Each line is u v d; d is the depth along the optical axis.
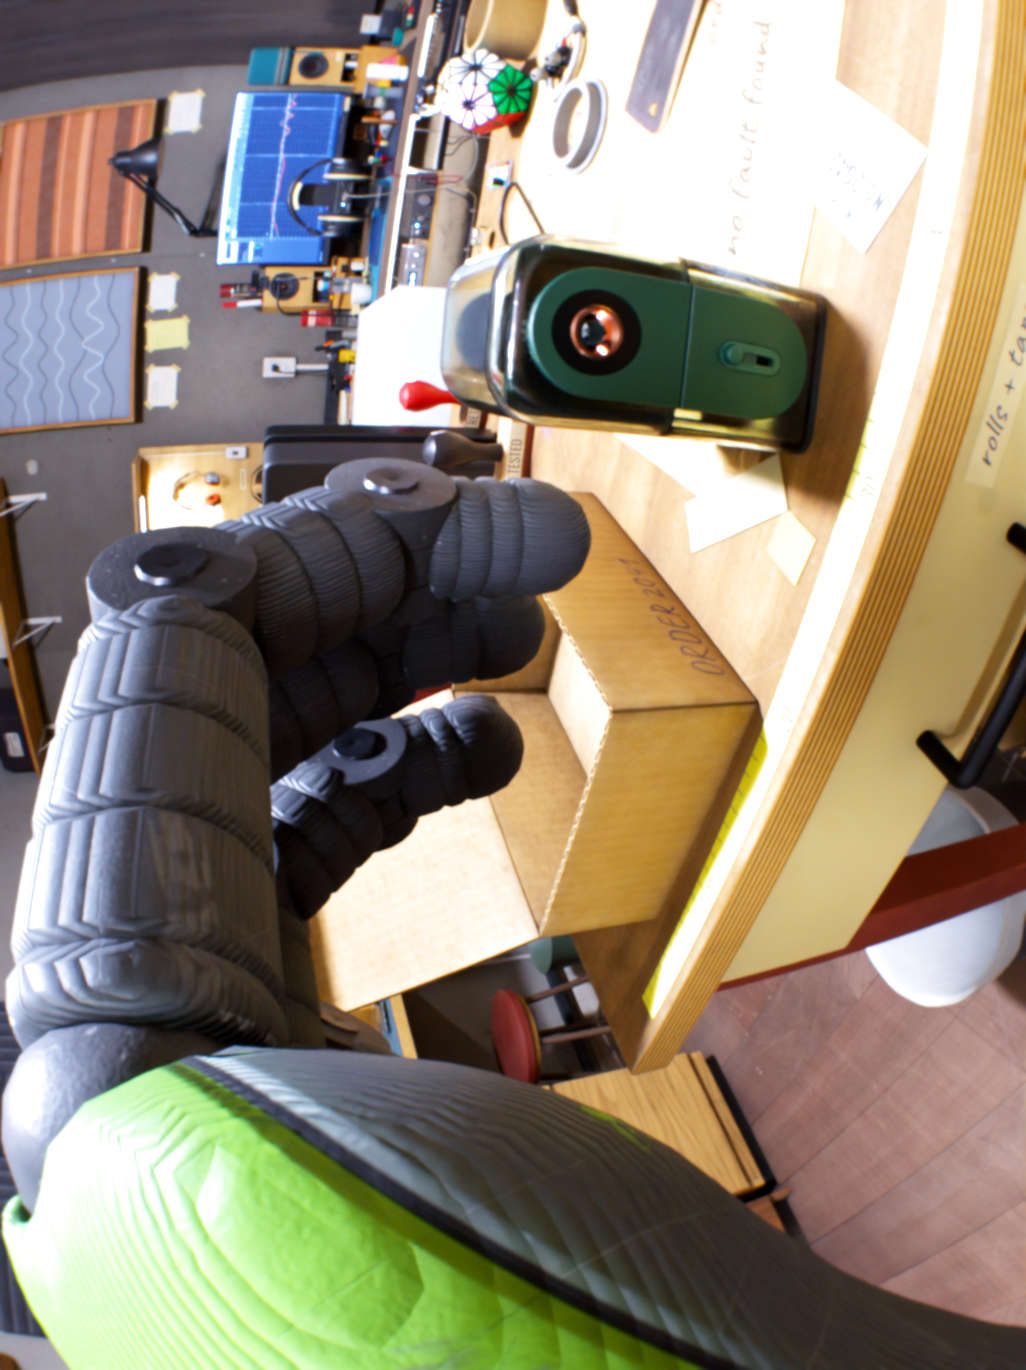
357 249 2.378
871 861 0.397
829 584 0.273
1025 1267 0.841
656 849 0.367
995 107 0.152
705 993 0.402
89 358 2.272
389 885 0.438
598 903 0.383
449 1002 2.555
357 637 0.092
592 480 0.465
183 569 0.061
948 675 0.321
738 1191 1.523
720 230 0.306
